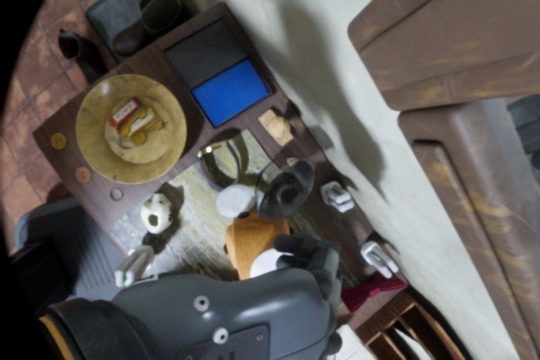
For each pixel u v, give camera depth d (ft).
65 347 0.236
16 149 3.173
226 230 1.445
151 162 1.414
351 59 0.687
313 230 1.725
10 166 3.162
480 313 1.041
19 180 3.229
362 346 1.925
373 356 1.775
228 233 1.415
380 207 1.369
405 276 1.979
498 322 0.927
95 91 1.219
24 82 3.105
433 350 2.104
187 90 1.449
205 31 1.428
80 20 3.245
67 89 3.317
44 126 1.260
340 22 0.621
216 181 1.476
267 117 1.527
